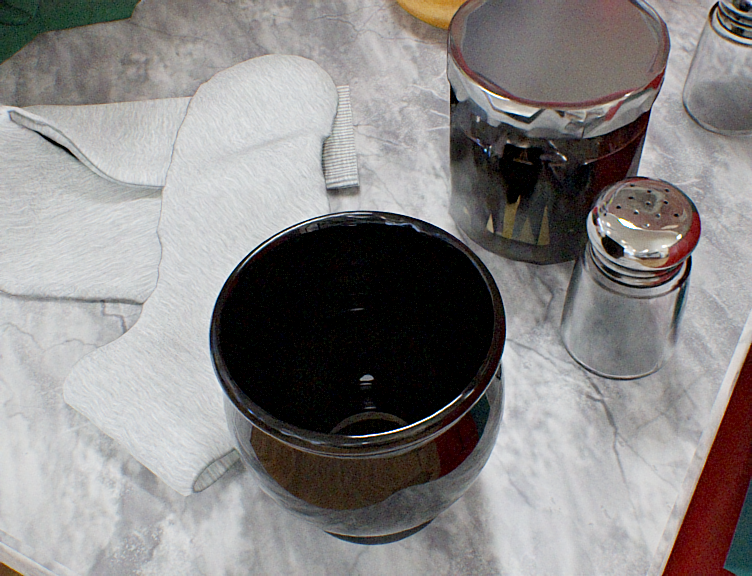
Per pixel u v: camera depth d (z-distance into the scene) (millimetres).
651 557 349
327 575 350
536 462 375
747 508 628
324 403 374
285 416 361
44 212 455
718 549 651
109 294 433
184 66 537
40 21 549
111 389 378
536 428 384
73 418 397
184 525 365
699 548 653
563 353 406
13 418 398
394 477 288
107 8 557
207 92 501
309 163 438
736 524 662
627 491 365
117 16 559
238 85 504
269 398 355
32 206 452
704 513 674
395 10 560
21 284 435
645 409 387
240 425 300
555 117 363
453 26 396
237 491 373
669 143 481
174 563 356
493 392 303
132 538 363
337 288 353
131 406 372
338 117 495
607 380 396
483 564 350
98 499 374
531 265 436
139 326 402
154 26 561
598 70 374
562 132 368
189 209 435
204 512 368
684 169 469
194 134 477
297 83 503
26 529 367
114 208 461
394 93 514
